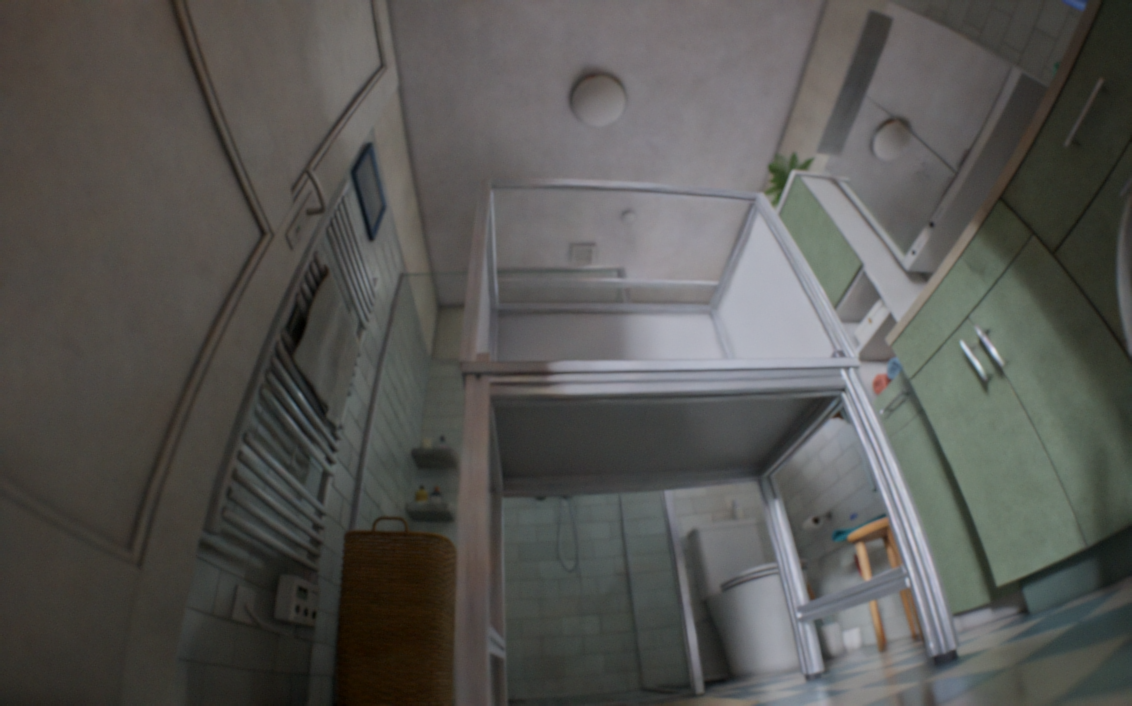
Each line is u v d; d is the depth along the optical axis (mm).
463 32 1936
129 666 349
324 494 1229
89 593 324
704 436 1258
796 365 1018
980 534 823
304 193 940
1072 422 606
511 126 2376
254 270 757
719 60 2109
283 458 1114
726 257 3245
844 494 2030
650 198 2818
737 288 1738
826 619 1897
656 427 1191
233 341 689
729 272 1776
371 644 1007
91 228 381
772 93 2252
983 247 832
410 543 1178
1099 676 190
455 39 1960
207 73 546
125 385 450
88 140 352
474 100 2234
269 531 1000
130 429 454
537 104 2284
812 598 1802
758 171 2671
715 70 2155
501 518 1298
